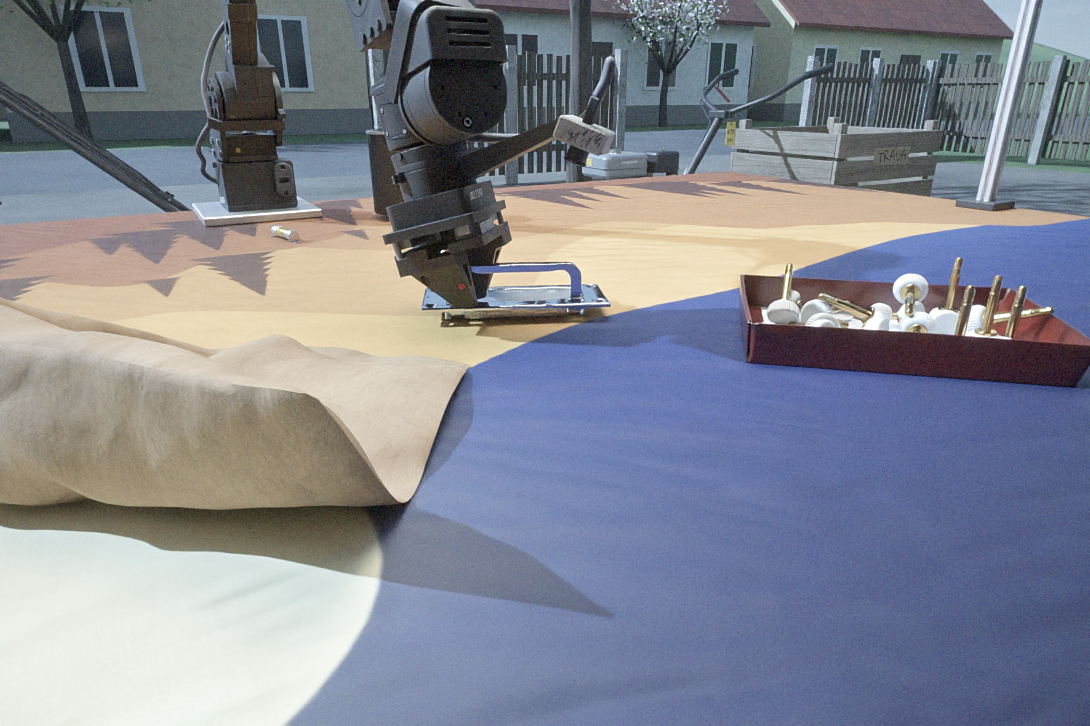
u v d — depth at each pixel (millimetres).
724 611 243
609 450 352
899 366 444
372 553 273
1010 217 1007
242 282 666
